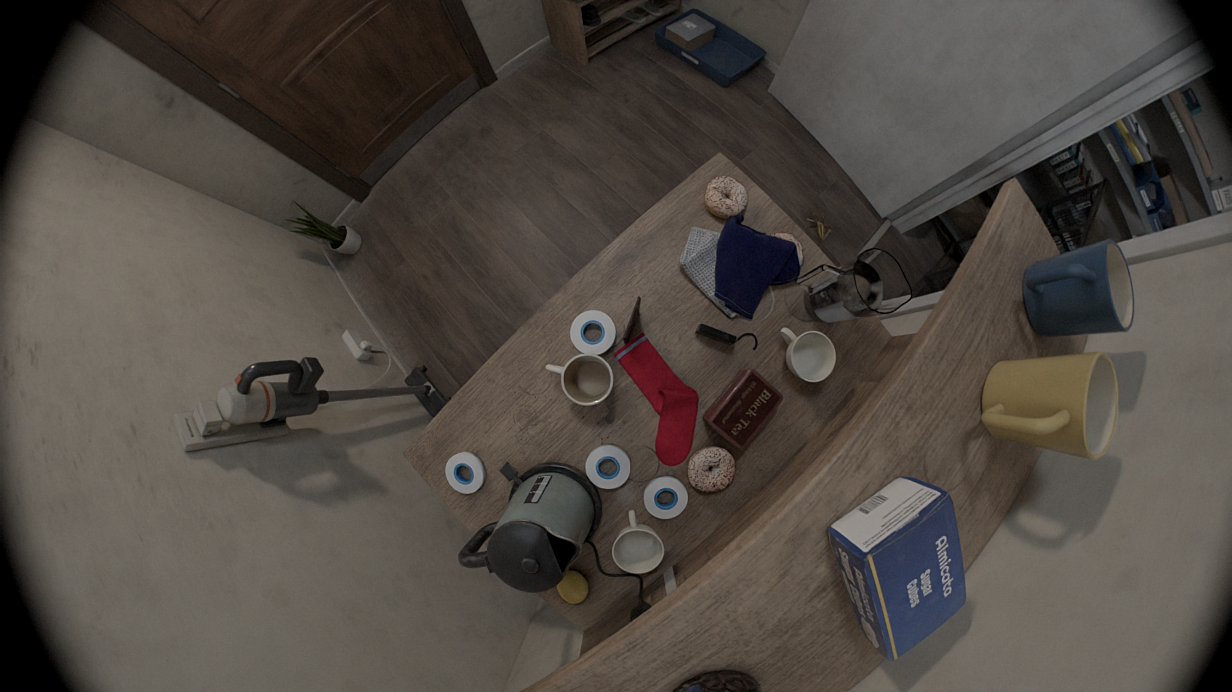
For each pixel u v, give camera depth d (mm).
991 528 215
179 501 315
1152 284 144
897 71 921
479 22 1206
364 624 507
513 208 1577
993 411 190
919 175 1189
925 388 220
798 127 1596
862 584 175
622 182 1581
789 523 217
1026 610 138
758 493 649
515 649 776
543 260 1567
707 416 630
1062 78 400
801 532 217
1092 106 372
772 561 216
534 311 1559
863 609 185
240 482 473
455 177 1585
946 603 165
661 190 1580
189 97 467
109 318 284
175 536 272
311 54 759
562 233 1572
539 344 672
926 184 1186
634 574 635
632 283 676
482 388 669
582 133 1592
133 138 355
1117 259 136
